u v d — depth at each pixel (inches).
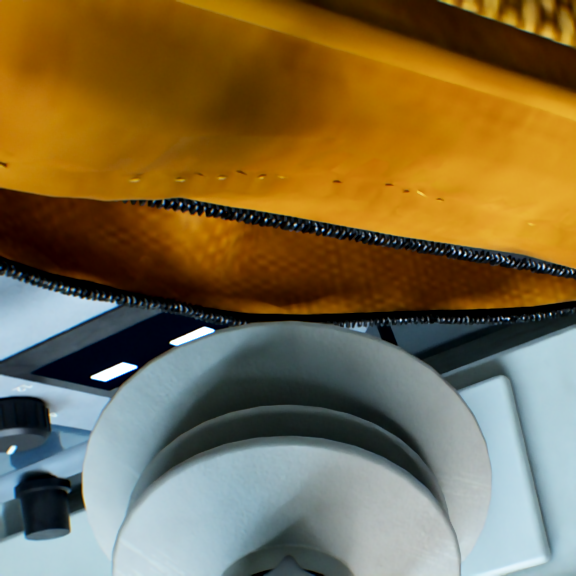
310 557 4.88
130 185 6.48
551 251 9.08
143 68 5.87
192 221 10.41
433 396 5.25
